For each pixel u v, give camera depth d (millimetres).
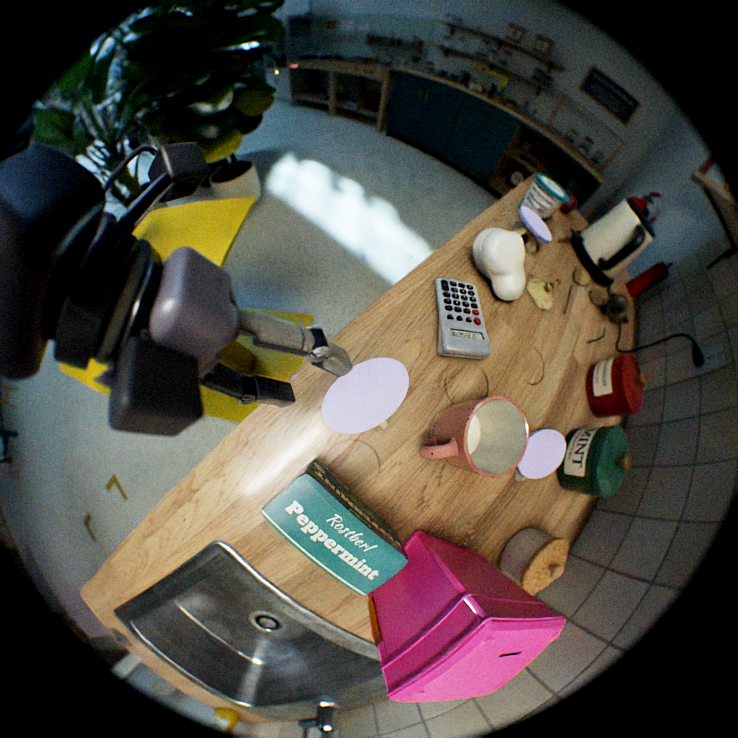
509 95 1065
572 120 818
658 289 322
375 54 1328
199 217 448
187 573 179
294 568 208
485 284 344
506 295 308
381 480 252
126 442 964
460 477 257
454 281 328
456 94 1129
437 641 74
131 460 936
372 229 1507
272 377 1161
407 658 71
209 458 242
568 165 1214
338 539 164
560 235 425
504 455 204
